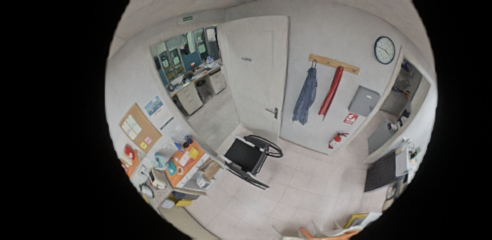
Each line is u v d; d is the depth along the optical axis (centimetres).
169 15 38.5
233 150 124.1
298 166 146.9
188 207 47.7
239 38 95.4
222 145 177.8
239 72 124.1
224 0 59.3
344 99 90.6
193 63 244.7
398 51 33.9
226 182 118.0
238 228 44.1
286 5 70.4
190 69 241.3
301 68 99.0
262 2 77.0
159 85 58.0
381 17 30.5
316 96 107.1
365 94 69.0
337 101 96.3
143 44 30.6
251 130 206.8
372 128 181.2
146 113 45.3
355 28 53.1
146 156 33.7
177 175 54.0
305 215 67.6
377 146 111.6
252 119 174.2
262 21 73.6
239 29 88.9
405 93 137.6
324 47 76.7
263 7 79.9
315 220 53.8
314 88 92.6
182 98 196.9
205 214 51.3
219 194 96.0
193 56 237.3
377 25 38.8
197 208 55.8
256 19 74.8
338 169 127.3
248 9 87.2
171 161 63.0
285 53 80.4
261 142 122.4
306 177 128.0
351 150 152.2
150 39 36.0
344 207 56.9
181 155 76.9
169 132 72.7
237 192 105.9
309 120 131.5
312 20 68.7
